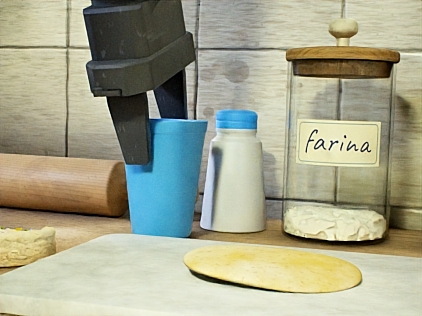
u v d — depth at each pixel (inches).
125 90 22.12
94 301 15.52
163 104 26.23
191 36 25.09
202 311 15.03
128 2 22.30
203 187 31.38
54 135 33.33
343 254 21.27
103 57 22.71
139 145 23.48
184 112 26.07
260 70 30.27
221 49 30.70
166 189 24.06
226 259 17.73
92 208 29.16
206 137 31.17
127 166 24.63
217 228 26.81
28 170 29.89
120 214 29.65
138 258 19.88
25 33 33.39
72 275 17.74
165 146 23.77
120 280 17.40
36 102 33.48
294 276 17.12
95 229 26.62
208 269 17.22
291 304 15.77
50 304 15.62
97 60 22.83
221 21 30.61
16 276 17.47
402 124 28.73
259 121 30.43
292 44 29.79
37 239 20.69
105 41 22.48
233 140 26.78
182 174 24.22
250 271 17.13
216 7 30.63
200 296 16.19
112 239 22.46
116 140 32.43
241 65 30.49
